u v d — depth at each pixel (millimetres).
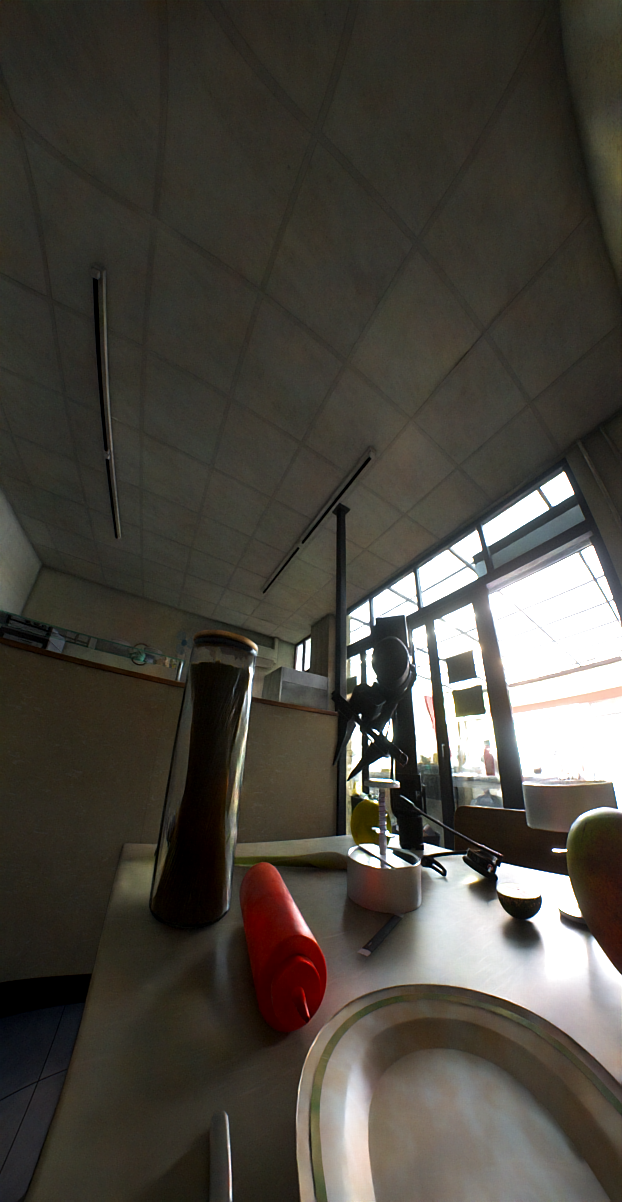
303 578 3608
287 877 418
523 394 1581
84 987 832
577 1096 105
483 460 2015
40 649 1101
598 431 1656
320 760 1686
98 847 1013
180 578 3802
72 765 1052
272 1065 132
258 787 1443
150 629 4296
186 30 681
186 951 223
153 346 1521
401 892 329
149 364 1606
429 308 1308
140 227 1072
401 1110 108
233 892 351
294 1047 145
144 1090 110
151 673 4117
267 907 220
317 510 2606
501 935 258
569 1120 102
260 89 759
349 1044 135
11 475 2324
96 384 1692
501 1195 86
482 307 1264
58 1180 85
